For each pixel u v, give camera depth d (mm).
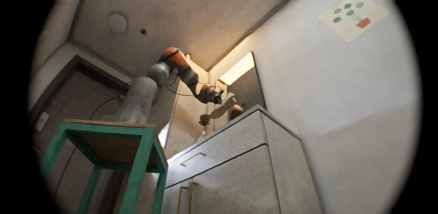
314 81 970
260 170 531
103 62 2068
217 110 1162
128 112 819
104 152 806
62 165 1365
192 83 1336
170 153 1206
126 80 2203
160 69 1134
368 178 571
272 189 471
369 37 822
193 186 734
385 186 513
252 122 661
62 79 1582
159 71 1125
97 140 725
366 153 617
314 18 1222
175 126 1363
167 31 1866
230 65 1862
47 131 1388
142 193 1087
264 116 679
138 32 1858
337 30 1008
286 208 463
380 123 625
